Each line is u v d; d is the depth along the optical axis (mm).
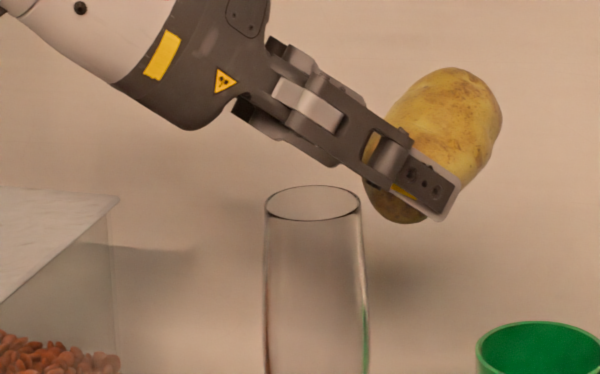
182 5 591
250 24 608
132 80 605
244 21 606
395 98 905
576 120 876
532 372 884
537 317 923
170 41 592
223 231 968
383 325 955
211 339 996
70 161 985
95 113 968
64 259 1010
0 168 1003
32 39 965
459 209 915
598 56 861
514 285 920
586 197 889
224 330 991
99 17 582
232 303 983
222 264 976
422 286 939
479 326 936
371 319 957
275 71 612
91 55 596
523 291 920
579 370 869
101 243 998
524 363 882
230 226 965
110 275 1004
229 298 982
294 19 908
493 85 885
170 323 1002
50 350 907
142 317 1007
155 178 971
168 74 601
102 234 996
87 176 985
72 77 965
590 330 915
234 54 604
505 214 908
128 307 1007
